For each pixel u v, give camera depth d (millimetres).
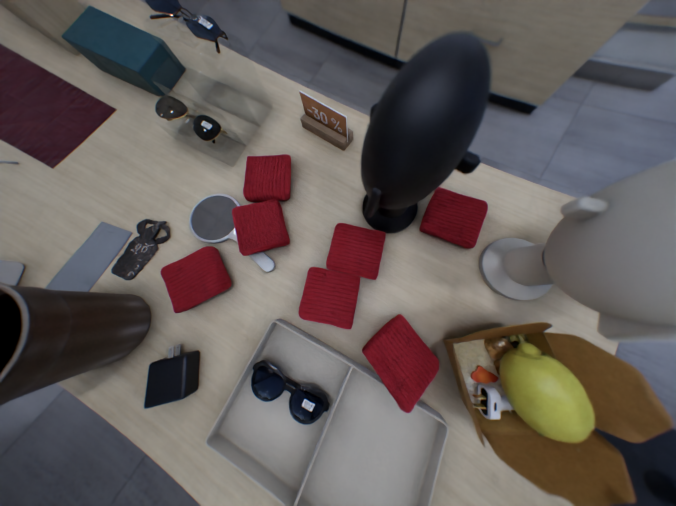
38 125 547
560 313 385
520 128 1479
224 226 453
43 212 494
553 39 1144
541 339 328
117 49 510
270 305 418
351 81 1667
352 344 392
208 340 410
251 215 421
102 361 369
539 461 272
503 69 1315
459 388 360
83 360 337
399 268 419
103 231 474
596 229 225
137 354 413
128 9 622
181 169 504
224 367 397
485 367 342
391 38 1467
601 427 290
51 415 1245
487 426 308
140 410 391
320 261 432
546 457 275
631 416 271
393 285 412
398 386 316
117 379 405
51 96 565
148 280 445
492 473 341
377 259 395
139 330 403
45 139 537
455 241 401
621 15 1025
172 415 385
